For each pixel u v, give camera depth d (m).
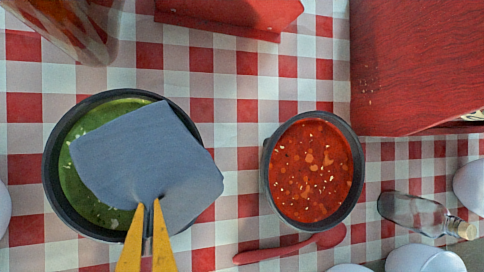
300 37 0.296
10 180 0.210
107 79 0.233
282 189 0.236
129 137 0.168
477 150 0.397
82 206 0.185
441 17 0.211
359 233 0.325
